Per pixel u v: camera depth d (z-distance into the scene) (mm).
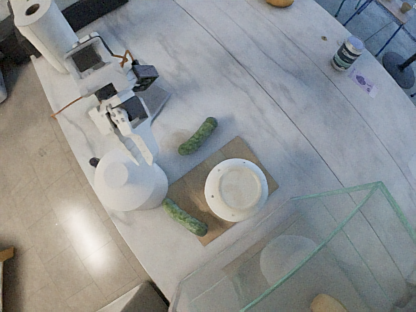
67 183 1503
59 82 631
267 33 680
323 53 666
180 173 565
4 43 1478
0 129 1605
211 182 427
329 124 603
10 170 1518
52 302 1283
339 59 607
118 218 536
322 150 583
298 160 576
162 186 488
